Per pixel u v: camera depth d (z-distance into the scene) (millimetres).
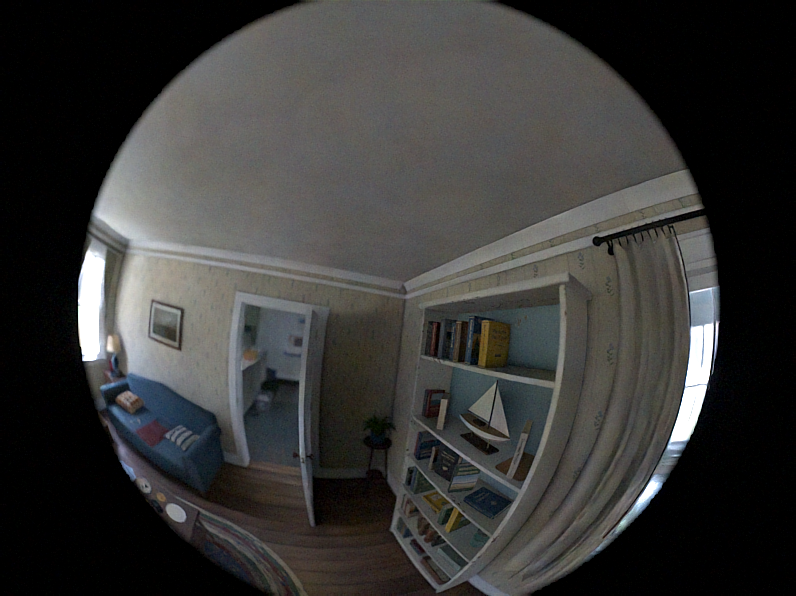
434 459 949
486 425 818
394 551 708
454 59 183
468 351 894
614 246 366
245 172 583
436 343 1181
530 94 215
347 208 938
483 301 879
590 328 548
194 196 625
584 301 557
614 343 431
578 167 378
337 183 740
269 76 181
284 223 1095
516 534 383
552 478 453
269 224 1098
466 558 325
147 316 1020
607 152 237
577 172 401
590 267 568
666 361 163
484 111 332
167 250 1211
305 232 1227
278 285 1833
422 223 1025
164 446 488
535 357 776
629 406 256
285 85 237
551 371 659
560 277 471
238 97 206
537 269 846
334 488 1545
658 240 197
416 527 814
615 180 314
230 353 1536
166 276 1213
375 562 549
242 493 890
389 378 2189
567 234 678
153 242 1038
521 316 899
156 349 1060
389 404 2154
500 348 825
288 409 3444
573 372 475
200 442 834
